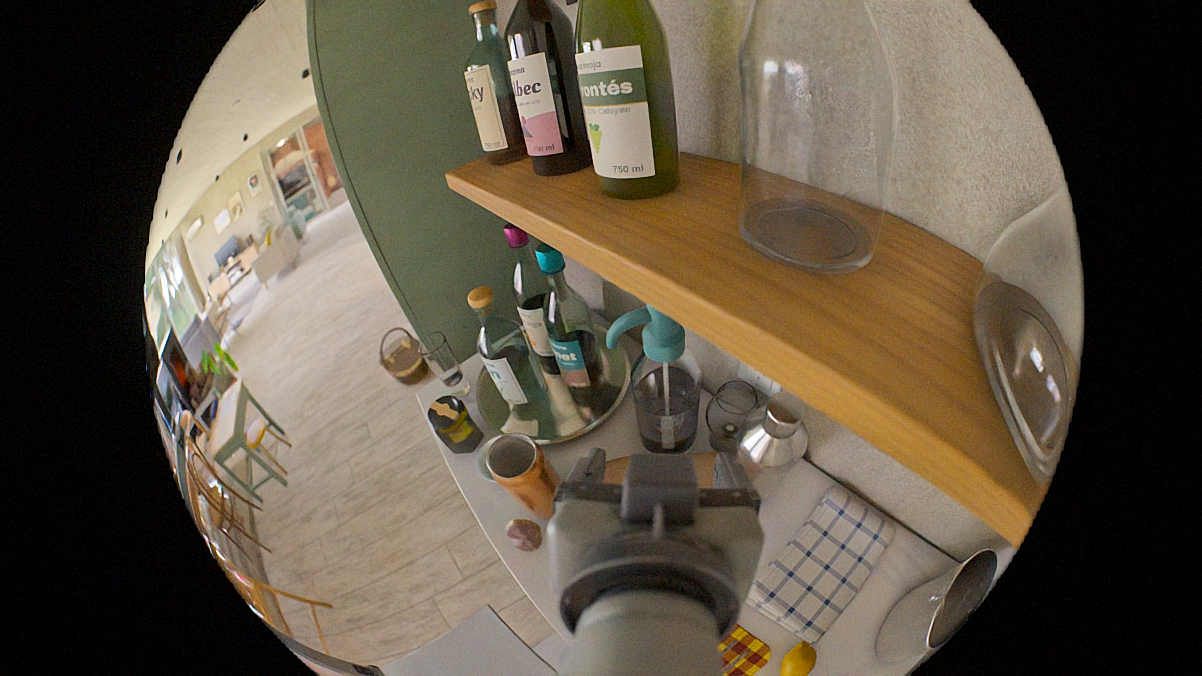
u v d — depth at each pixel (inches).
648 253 8.91
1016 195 4.48
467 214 27.76
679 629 2.82
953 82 4.76
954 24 2.97
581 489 6.60
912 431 4.17
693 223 9.86
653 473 5.67
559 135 13.55
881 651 6.53
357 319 107.12
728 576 3.82
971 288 6.04
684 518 5.18
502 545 17.43
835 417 5.61
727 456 9.22
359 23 13.88
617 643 2.61
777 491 17.88
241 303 156.21
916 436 4.11
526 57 11.33
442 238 27.19
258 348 105.29
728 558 4.72
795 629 10.88
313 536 45.22
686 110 14.17
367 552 45.24
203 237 153.77
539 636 35.90
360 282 129.26
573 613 4.12
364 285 126.21
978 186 5.90
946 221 7.58
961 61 3.90
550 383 26.92
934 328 5.46
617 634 2.77
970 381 4.24
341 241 181.55
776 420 12.69
